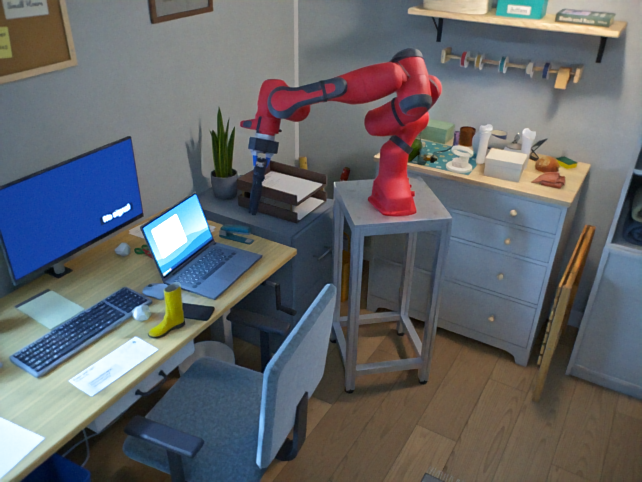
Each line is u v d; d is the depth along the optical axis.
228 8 2.651
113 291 2.045
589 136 2.650
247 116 2.998
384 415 2.544
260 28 2.890
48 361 1.708
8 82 1.863
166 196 2.642
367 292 3.329
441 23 2.763
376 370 2.609
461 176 2.544
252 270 2.173
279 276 2.609
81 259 2.219
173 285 1.830
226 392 1.993
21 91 1.909
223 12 2.630
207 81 2.665
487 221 2.586
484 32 2.685
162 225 2.087
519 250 2.566
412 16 2.823
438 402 2.614
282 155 3.391
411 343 2.789
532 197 2.416
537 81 2.661
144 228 2.014
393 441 2.424
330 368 2.791
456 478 2.274
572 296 2.834
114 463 2.309
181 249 2.163
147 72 2.345
